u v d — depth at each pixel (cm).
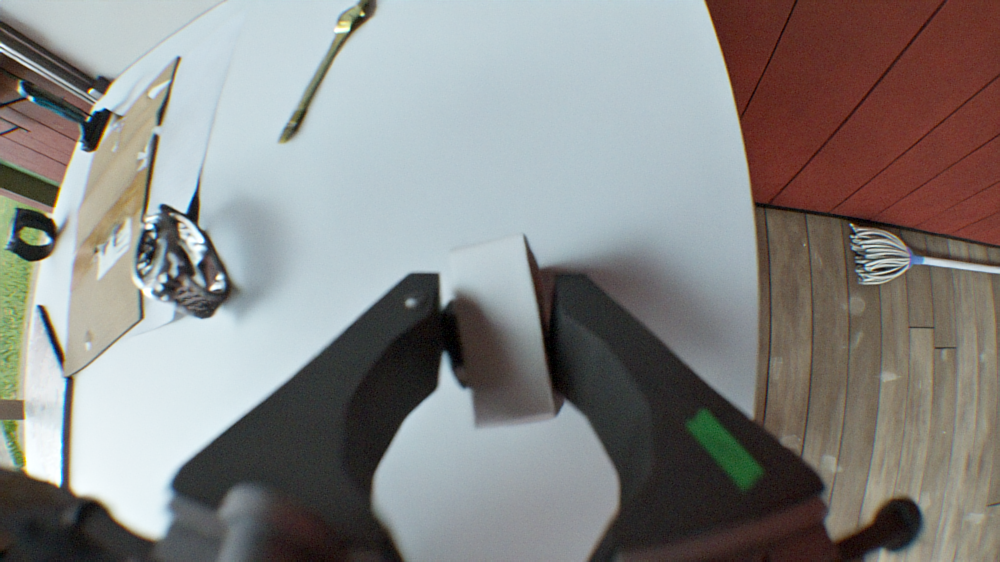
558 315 10.1
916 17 22.1
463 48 17.4
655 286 13.5
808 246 85.4
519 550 12.4
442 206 15.7
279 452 5.5
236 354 16.7
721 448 5.7
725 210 13.4
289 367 15.8
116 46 28.5
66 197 30.8
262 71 21.2
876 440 68.5
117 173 24.4
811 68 39.8
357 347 8.1
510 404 9.7
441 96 17.0
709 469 5.4
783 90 46.8
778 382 80.5
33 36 20.4
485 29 17.5
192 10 27.5
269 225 17.7
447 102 16.8
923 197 57.8
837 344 77.9
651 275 13.6
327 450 5.7
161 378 17.9
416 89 17.4
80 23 22.2
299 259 16.8
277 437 5.8
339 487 5.1
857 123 46.3
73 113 25.4
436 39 18.0
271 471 5.1
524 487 12.9
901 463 63.9
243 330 16.8
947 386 63.4
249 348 16.5
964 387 60.9
